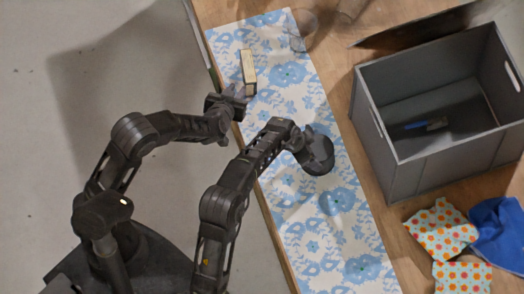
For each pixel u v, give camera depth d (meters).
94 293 3.291
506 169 3.530
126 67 4.646
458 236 3.407
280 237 3.455
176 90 4.608
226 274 3.025
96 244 2.714
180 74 4.633
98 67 4.647
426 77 3.524
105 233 2.593
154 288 3.296
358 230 3.462
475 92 3.611
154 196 4.446
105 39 4.692
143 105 4.585
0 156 4.510
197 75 4.631
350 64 3.663
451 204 3.472
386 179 3.397
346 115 3.599
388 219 3.475
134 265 3.284
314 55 3.675
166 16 4.729
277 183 3.518
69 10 4.742
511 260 3.422
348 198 3.499
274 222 3.474
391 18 3.721
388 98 3.565
